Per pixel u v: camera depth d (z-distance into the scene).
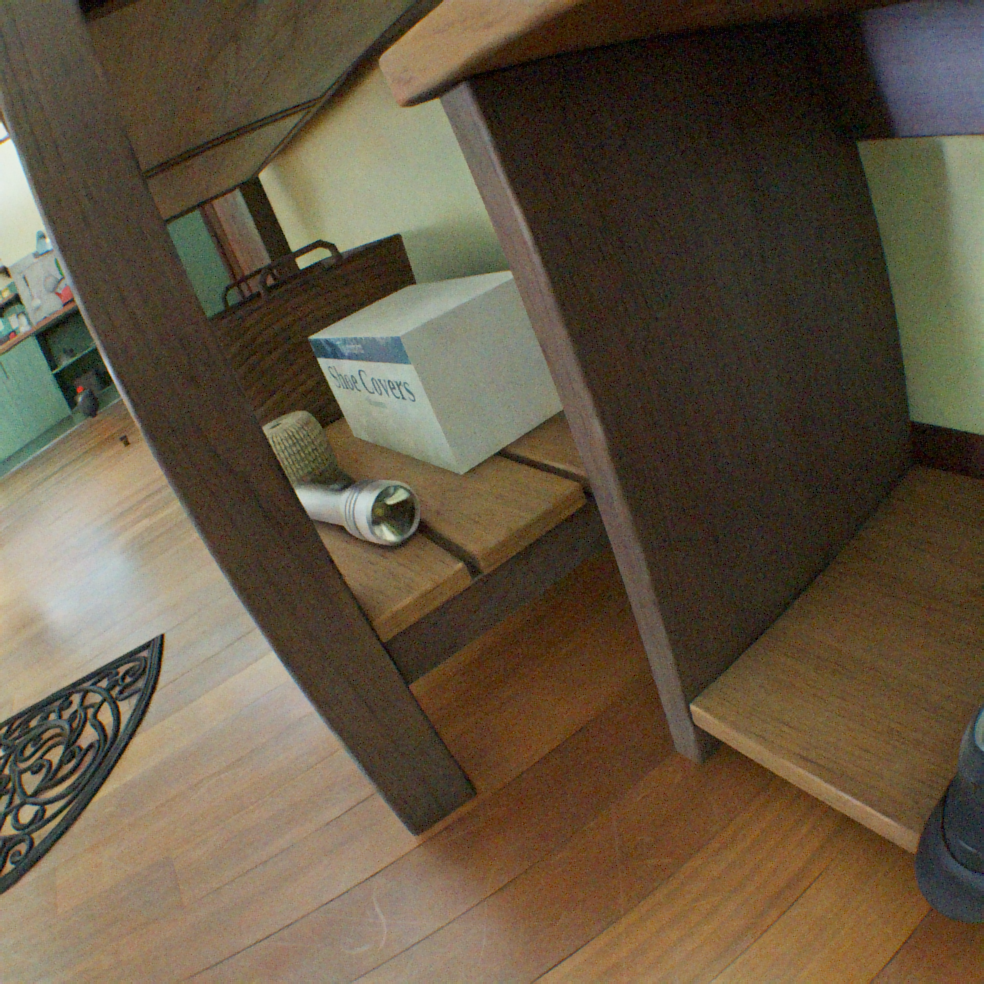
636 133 0.289
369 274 0.798
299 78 0.744
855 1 0.251
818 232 0.368
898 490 0.465
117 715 0.742
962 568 0.366
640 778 0.427
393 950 0.365
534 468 0.504
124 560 1.278
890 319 0.427
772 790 0.371
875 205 0.417
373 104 0.955
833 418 0.406
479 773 0.488
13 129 0.244
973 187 0.334
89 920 0.442
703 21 0.259
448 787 0.453
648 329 0.314
